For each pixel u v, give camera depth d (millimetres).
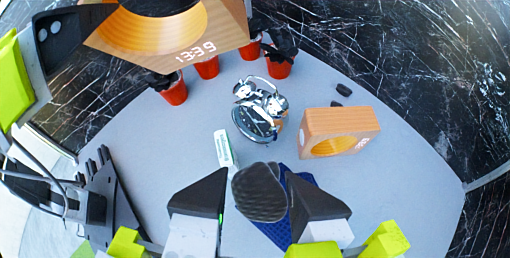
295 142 403
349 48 429
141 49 145
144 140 421
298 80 499
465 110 221
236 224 318
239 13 142
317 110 299
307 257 56
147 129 438
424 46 249
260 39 481
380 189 331
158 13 383
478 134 199
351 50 428
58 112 281
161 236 300
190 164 385
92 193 254
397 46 310
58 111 280
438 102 290
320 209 84
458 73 202
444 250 203
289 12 490
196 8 153
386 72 382
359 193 333
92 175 337
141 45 145
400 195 316
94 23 54
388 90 410
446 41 192
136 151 405
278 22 555
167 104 478
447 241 214
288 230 272
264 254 286
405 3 221
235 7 133
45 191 128
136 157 397
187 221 71
